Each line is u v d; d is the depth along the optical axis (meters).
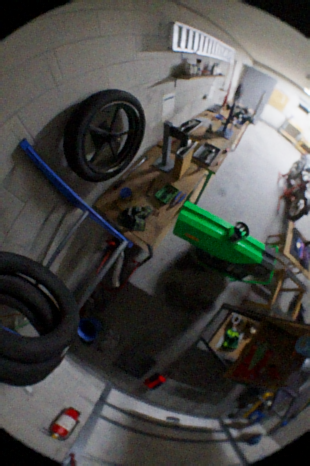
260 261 1.096
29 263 0.565
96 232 1.383
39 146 0.425
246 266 1.184
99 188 1.038
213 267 1.607
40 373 0.216
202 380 1.279
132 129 0.777
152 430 0.541
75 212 0.948
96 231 1.373
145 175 1.169
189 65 0.586
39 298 0.567
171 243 1.916
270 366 0.617
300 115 1.957
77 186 0.822
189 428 0.618
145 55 0.389
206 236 1.196
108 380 1.260
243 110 1.872
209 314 1.624
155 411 0.950
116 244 1.905
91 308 1.458
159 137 1.272
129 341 1.510
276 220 2.050
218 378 1.270
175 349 1.477
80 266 1.444
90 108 0.405
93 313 1.613
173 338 1.530
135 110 0.619
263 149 2.697
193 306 1.664
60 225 0.871
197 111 1.504
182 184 1.143
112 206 1.077
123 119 0.749
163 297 1.703
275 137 3.058
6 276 0.455
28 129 0.319
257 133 2.966
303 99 1.339
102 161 0.878
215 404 1.048
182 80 0.803
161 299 1.695
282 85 1.520
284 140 3.085
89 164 0.648
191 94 1.085
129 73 0.464
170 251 1.883
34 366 0.214
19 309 0.506
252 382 0.594
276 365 0.620
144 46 0.316
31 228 0.639
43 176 0.549
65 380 0.830
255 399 0.942
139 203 1.084
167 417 0.844
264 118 3.231
